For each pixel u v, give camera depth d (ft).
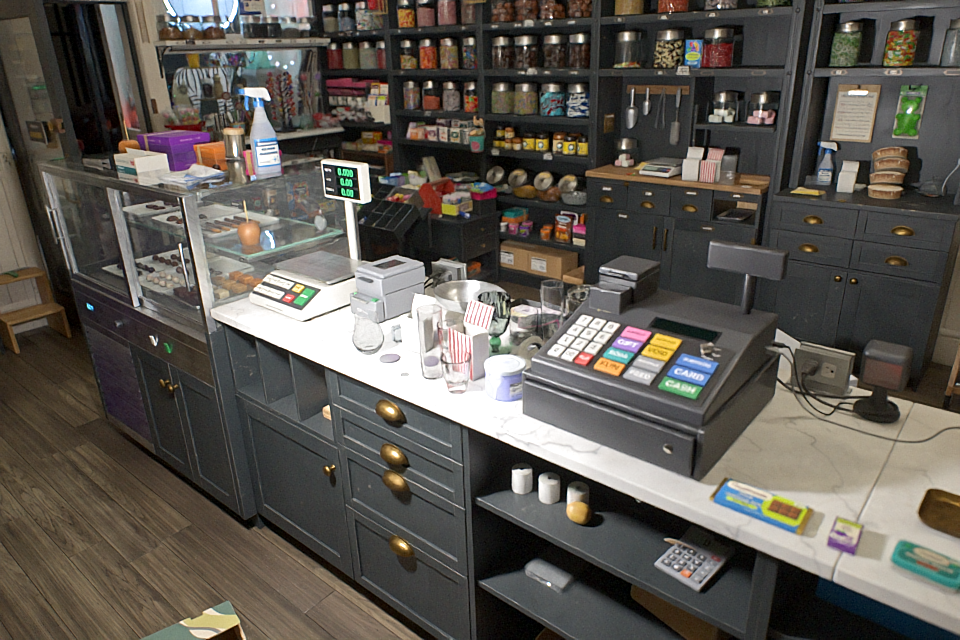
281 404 7.175
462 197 15.717
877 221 10.682
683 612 5.018
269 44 17.730
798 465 4.223
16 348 13.564
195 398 8.007
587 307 5.071
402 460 5.756
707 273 12.975
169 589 7.477
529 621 6.434
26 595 7.453
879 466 4.189
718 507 3.866
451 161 18.201
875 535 3.613
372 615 7.052
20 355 13.522
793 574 4.209
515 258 16.677
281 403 7.196
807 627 3.945
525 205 17.028
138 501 8.972
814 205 11.189
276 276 7.190
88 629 6.985
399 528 6.173
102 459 9.935
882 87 11.376
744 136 13.070
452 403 5.083
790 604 4.108
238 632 6.609
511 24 14.516
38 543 8.249
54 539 8.310
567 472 5.659
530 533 6.226
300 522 7.533
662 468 4.234
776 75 11.448
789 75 11.315
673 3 12.302
